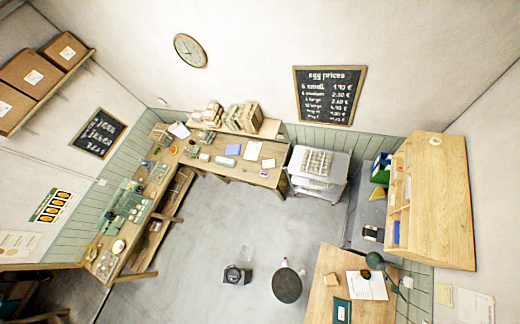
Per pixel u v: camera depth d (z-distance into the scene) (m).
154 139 2.739
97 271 2.116
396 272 1.485
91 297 2.888
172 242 2.954
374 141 1.673
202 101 2.091
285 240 2.505
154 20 1.292
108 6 1.308
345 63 1.105
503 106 0.819
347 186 2.612
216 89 1.794
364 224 1.654
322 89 1.333
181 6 1.127
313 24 0.970
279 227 2.608
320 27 0.971
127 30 1.469
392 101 1.227
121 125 2.502
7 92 1.395
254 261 2.488
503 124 0.801
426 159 1.046
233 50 1.304
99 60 2.042
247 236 2.672
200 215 3.044
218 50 1.349
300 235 2.483
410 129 1.391
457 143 1.038
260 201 2.869
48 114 1.825
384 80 1.114
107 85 2.261
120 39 1.598
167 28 1.319
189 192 3.325
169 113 2.731
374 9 0.820
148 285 2.728
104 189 2.465
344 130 1.675
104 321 2.649
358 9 0.842
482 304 0.709
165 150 2.861
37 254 1.933
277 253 2.456
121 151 2.580
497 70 0.850
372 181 1.781
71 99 1.971
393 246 1.104
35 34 1.624
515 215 0.665
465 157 0.993
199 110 2.315
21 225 1.782
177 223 3.093
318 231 2.445
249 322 2.179
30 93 1.518
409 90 1.113
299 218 2.590
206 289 2.485
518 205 0.662
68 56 1.688
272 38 1.122
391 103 1.244
